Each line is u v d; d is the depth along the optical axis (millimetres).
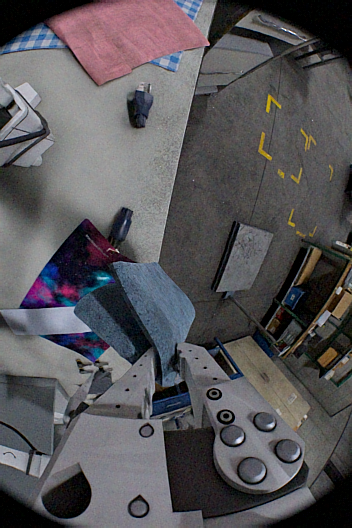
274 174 1240
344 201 2080
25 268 189
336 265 1834
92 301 122
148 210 218
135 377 63
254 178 1199
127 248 235
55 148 135
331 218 2099
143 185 198
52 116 112
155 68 113
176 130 170
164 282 162
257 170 1167
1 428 145
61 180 157
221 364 2206
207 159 1004
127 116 144
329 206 1891
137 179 191
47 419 224
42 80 79
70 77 91
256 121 919
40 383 298
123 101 131
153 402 1257
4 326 212
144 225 227
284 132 1026
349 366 1342
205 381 55
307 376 2013
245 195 1259
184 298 171
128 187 193
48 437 187
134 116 139
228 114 847
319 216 1882
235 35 192
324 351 1841
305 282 2210
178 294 167
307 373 2033
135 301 84
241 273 1606
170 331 98
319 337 1879
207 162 1016
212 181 1105
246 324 2507
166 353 80
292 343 1957
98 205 191
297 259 2159
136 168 183
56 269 208
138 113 131
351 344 1303
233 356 2202
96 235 191
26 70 60
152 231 235
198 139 908
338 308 1412
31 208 157
